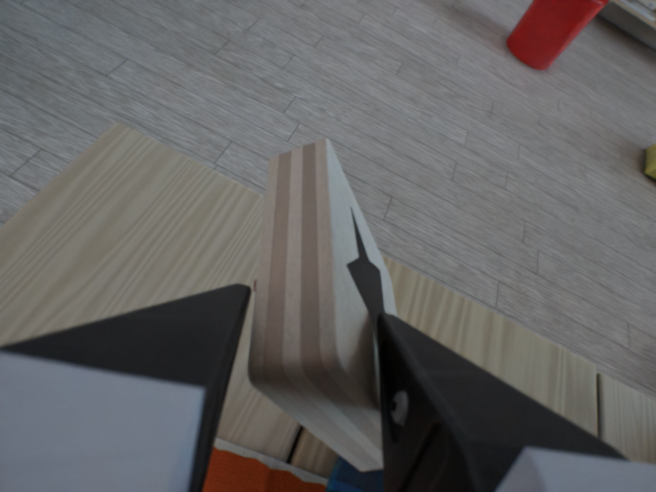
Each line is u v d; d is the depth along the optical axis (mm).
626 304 1449
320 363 73
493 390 72
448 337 243
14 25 1188
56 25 1240
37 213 200
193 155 1163
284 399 81
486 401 66
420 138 1533
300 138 1332
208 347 62
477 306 261
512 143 1719
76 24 1268
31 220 198
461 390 68
